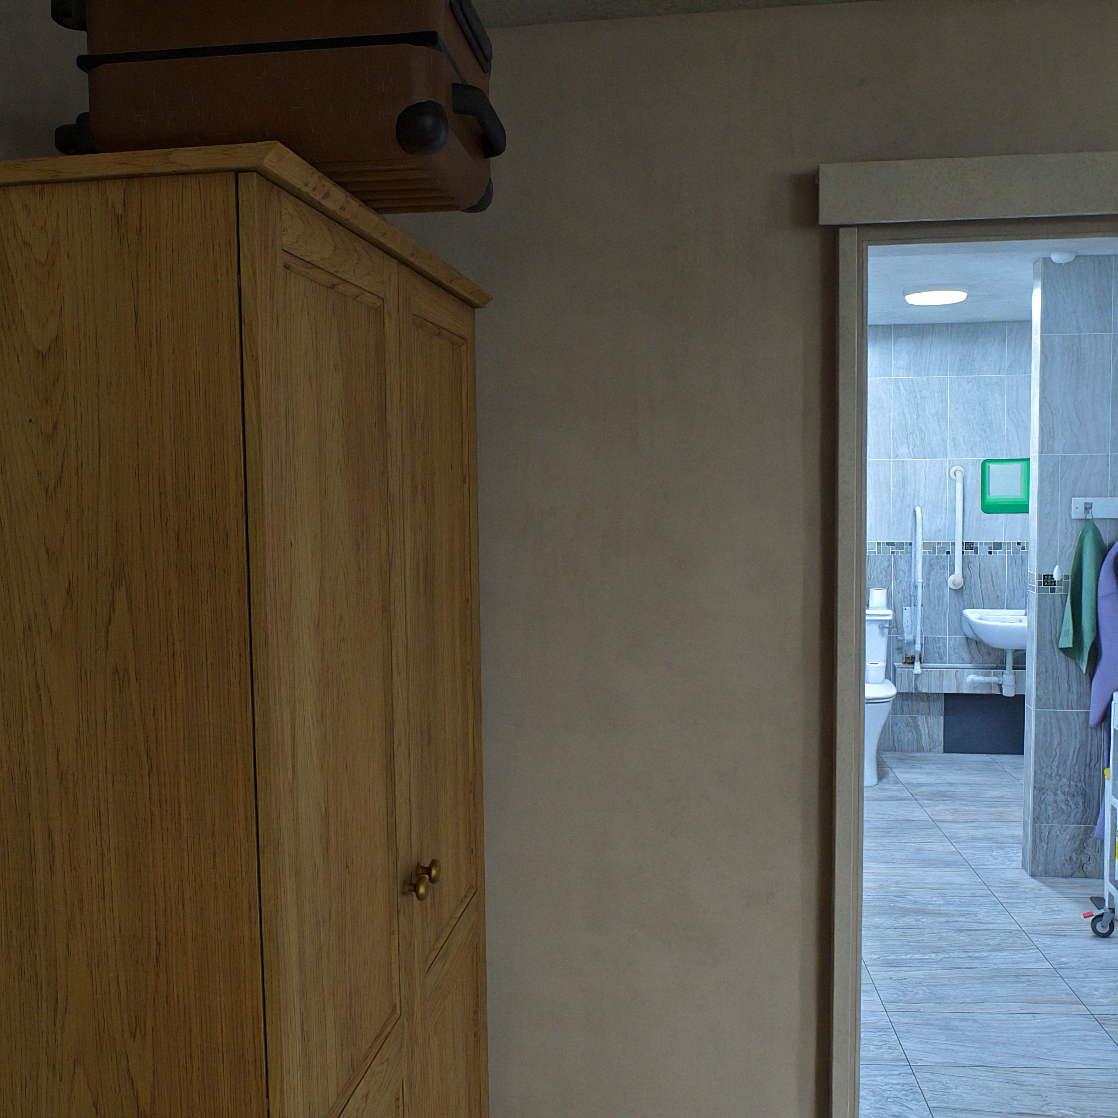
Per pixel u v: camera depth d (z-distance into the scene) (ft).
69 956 3.628
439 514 5.562
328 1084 4.006
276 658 3.499
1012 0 5.887
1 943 3.665
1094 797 13.821
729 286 6.231
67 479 3.501
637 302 6.318
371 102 3.394
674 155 6.225
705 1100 6.603
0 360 3.508
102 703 3.540
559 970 6.685
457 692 5.925
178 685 3.494
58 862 3.608
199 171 3.341
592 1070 6.700
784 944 6.456
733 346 6.252
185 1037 3.583
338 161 3.556
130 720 3.529
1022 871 14.198
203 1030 3.571
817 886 6.403
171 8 3.447
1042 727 13.859
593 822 6.583
